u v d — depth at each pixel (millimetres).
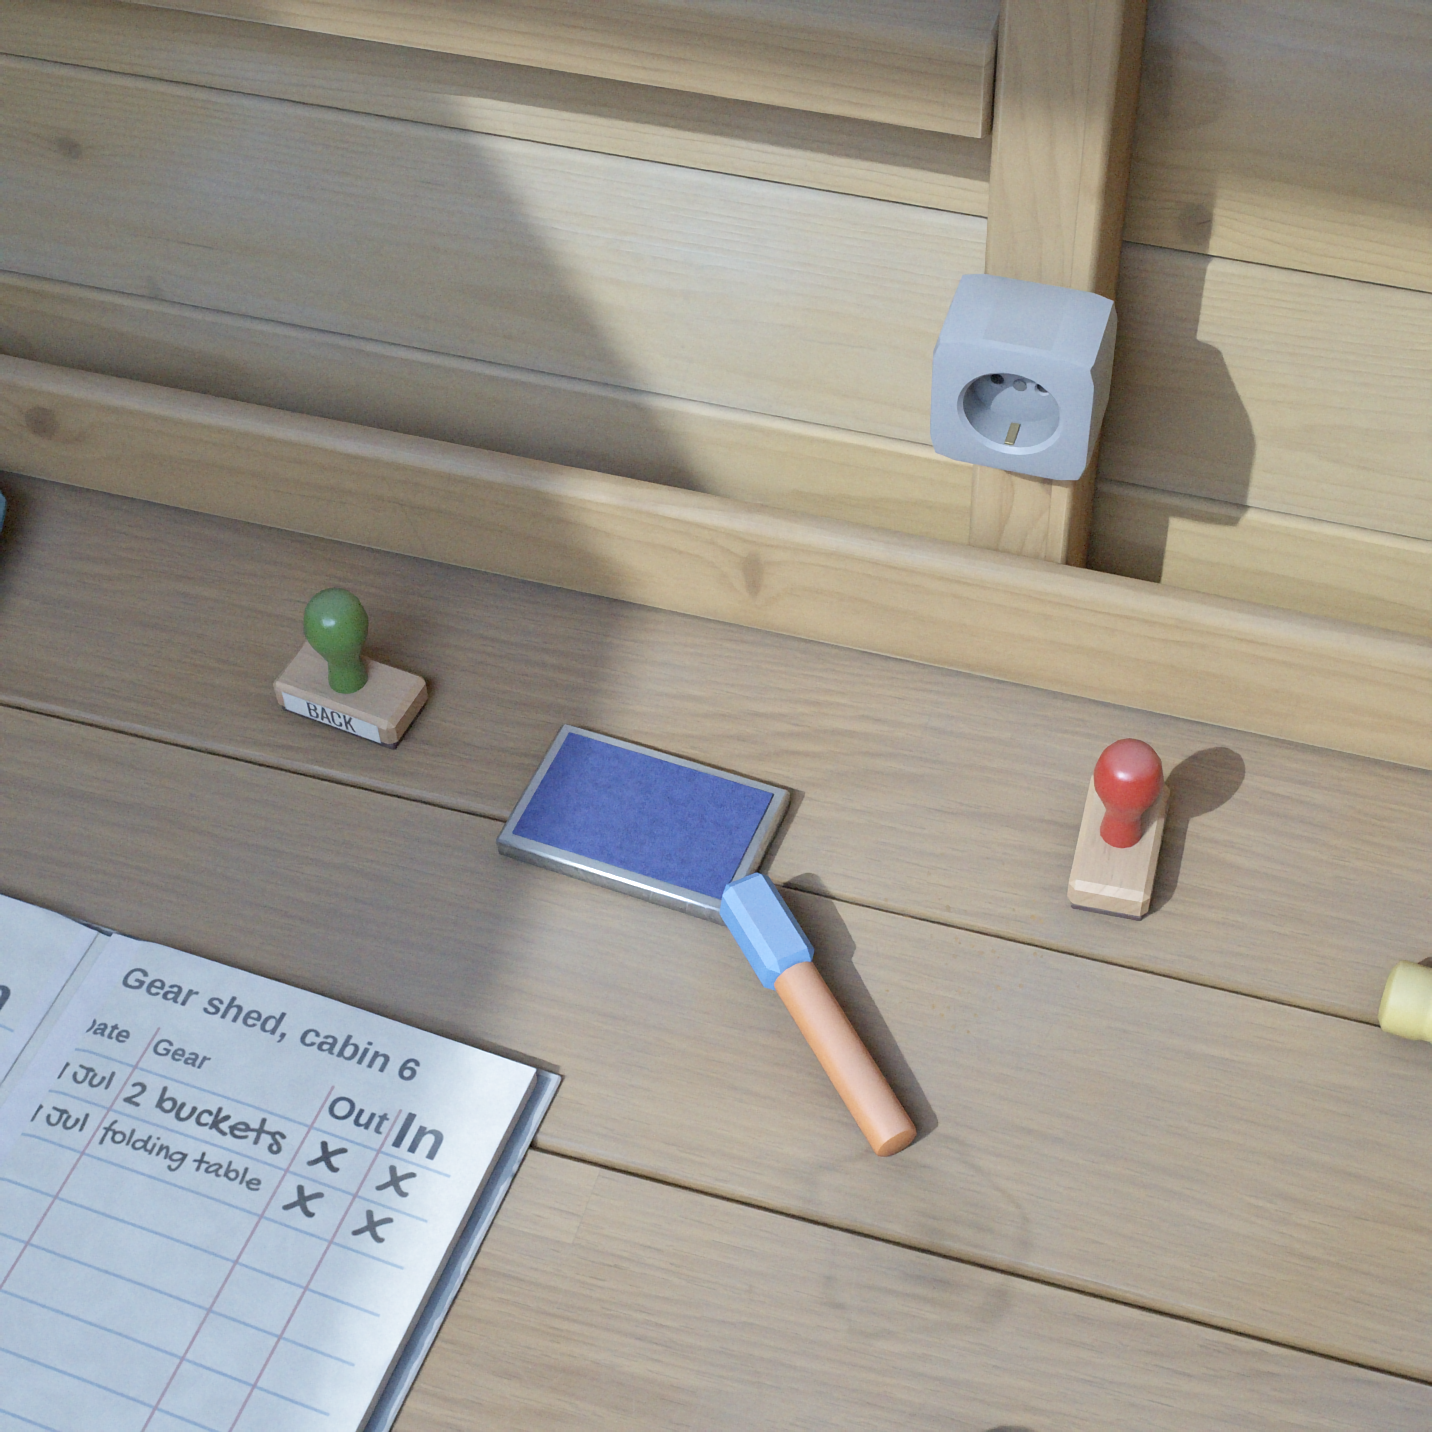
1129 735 1140
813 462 1233
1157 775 1041
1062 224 990
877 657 1175
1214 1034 1039
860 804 1121
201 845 1122
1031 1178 1001
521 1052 1047
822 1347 959
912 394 1180
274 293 1261
